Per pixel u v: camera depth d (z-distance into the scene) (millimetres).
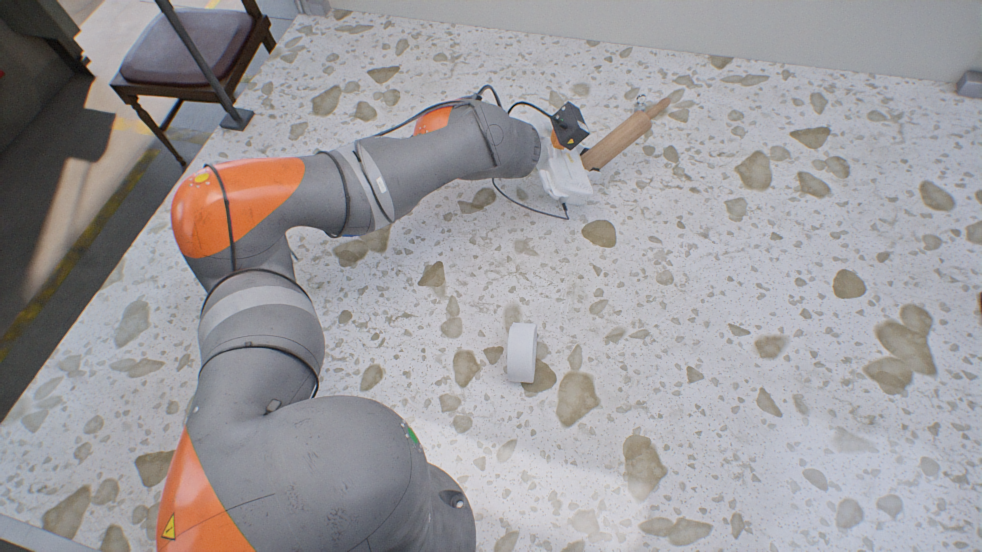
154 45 2108
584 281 1070
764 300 1019
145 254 1194
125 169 2460
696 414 930
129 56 2096
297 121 1351
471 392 983
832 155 1164
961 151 1140
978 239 1042
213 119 2568
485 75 1373
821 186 1129
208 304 678
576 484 893
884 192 1109
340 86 1399
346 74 1419
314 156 850
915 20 1147
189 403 1019
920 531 822
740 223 1103
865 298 1004
